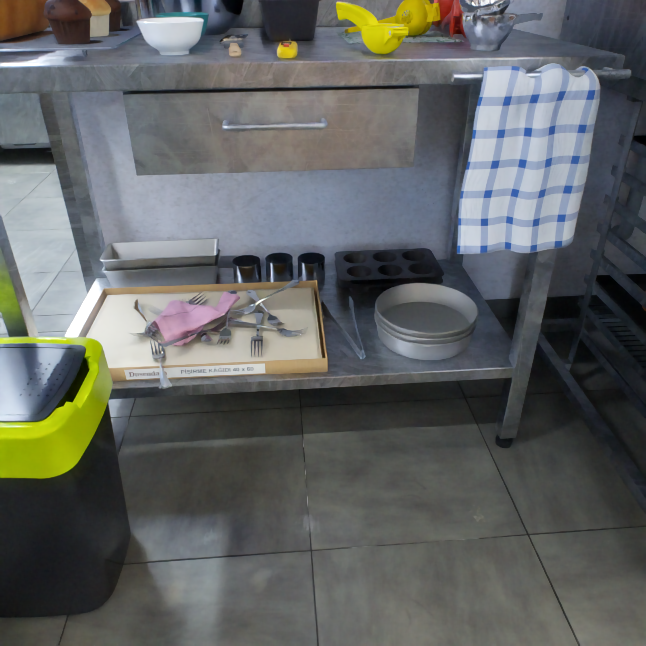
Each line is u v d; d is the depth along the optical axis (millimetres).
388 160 1002
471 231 1005
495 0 981
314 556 1154
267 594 1084
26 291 2120
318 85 919
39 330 1889
